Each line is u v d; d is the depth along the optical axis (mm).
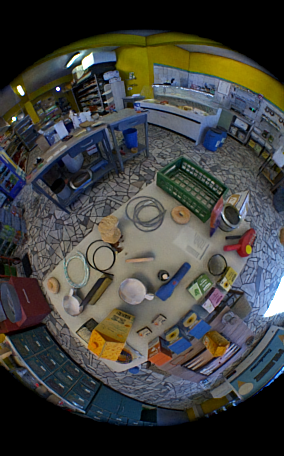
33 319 622
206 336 455
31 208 1565
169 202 532
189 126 1602
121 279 426
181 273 391
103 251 468
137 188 1495
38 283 1087
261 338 545
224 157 1742
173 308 376
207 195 539
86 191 1543
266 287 895
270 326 586
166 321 357
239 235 431
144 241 475
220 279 385
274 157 943
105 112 2471
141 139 1970
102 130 884
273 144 1267
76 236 1309
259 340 541
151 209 523
